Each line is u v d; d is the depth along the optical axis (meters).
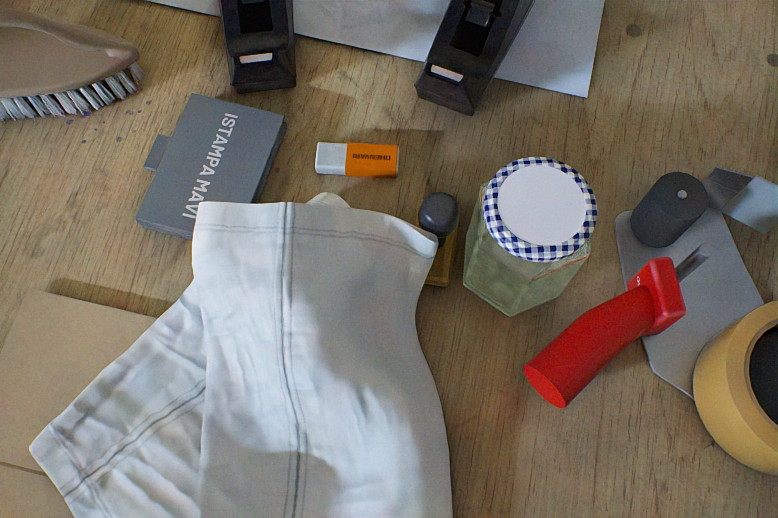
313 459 0.439
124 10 0.571
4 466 0.436
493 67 0.523
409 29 0.567
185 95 0.542
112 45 0.504
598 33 0.569
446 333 0.475
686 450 0.449
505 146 0.530
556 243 0.393
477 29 0.561
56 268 0.487
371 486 0.425
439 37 0.526
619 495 0.438
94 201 0.507
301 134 0.531
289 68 0.513
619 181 0.521
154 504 0.423
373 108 0.540
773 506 0.437
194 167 0.500
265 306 0.413
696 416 0.457
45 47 0.510
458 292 0.486
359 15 0.571
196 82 0.546
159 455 0.434
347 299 0.431
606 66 0.559
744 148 0.533
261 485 0.429
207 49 0.558
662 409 0.459
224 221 0.427
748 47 0.568
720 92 0.552
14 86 0.497
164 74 0.549
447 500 0.423
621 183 0.520
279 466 0.436
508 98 0.546
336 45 0.562
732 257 0.496
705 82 0.555
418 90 0.527
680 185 0.459
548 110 0.543
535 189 0.405
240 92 0.539
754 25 0.577
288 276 0.408
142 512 0.421
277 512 0.426
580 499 0.437
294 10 0.572
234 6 0.530
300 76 0.550
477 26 0.546
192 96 0.522
